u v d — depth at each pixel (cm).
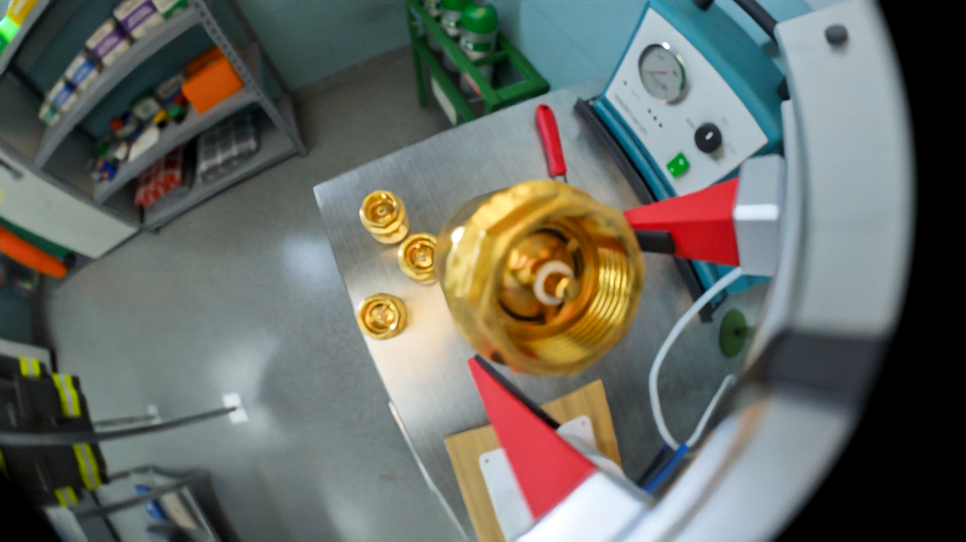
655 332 27.1
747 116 15.4
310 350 111.9
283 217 138.5
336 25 135.8
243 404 101.7
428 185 38.3
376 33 150.2
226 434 94.5
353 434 95.6
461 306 6.4
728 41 17.1
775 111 13.4
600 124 37.2
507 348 5.1
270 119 152.7
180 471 81.4
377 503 80.3
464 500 21.9
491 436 24.6
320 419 98.9
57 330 115.8
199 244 137.0
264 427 97.0
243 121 145.6
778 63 17.0
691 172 24.9
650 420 22.4
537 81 76.9
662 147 28.2
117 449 79.9
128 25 61.9
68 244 105.0
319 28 133.1
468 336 6.4
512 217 6.0
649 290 29.4
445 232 9.0
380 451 91.8
